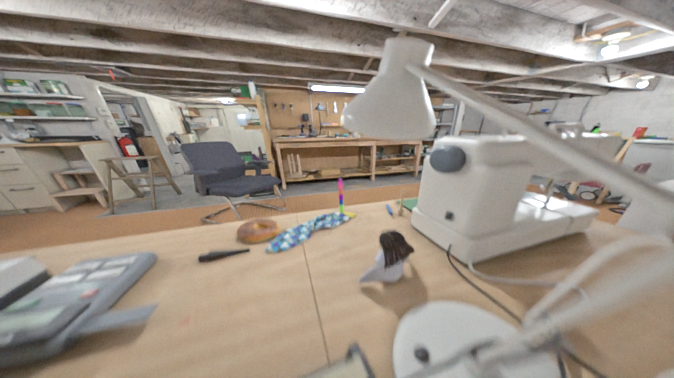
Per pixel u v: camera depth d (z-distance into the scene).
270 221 0.508
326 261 0.385
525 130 0.120
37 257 0.400
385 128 0.234
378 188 2.756
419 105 0.234
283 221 0.551
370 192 2.587
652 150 2.560
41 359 0.218
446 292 0.312
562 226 0.430
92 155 1.987
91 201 2.299
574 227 0.454
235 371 0.211
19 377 0.207
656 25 1.021
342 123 0.271
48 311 0.241
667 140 2.497
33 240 1.499
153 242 0.451
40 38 1.188
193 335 0.248
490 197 0.319
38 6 0.887
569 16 1.270
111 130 2.243
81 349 0.233
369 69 1.872
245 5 1.103
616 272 0.354
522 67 1.906
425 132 0.250
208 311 0.281
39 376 0.208
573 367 0.214
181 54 1.413
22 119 1.938
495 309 0.282
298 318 0.270
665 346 0.234
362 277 0.317
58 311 0.241
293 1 0.832
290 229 0.497
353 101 0.259
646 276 0.087
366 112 0.237
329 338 0.244
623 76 2.433
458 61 1.662
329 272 0.356
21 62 1.732
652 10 0.934
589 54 1.520
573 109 3.624
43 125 2.000
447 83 0.171
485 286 0.323
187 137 3.748
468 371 0.195
